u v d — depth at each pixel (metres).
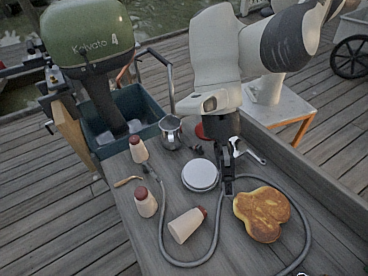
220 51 0.312
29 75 4.206
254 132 0.701
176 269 0.490
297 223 0.545
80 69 0.767
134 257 1.211
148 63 3.004
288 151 0.599
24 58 0.857
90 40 0.714
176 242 0.532
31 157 1.836
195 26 0.318
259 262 0.489
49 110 0.829
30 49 0.704
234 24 0.320
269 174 0.656
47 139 1.990
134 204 0.614
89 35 0.702
